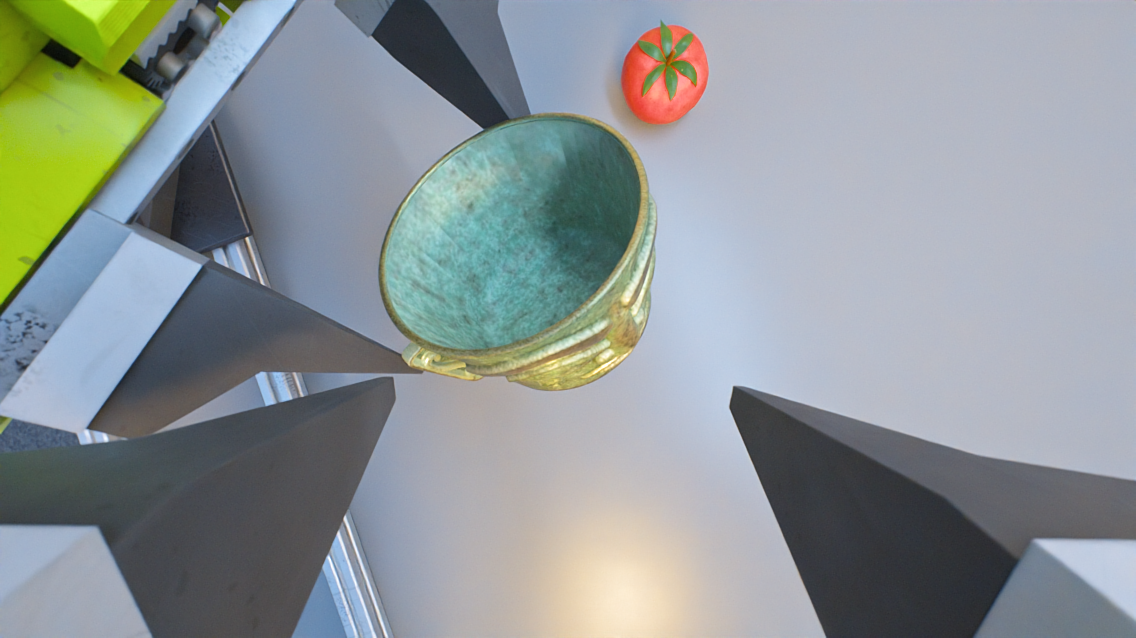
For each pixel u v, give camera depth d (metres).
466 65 0.118
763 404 0.084
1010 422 0.304
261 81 0.317
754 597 0.309
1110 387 0.302
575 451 0.312
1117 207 0.301
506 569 0.313
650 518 0.310
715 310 0.309
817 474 0.067
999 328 0.304
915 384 0.305
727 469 0.309
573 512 0.312
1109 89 0.301
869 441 0.062
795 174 0.307
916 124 0.305
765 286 0.308
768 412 0.082
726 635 0.309
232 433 0.057
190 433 0.056
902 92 0.305
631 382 0.310
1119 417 0.302
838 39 0.306
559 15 0.311
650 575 0.311
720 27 0.308
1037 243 0.303
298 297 0.317
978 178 0.304
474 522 0.314
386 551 0.316
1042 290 0.303
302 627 0.317
